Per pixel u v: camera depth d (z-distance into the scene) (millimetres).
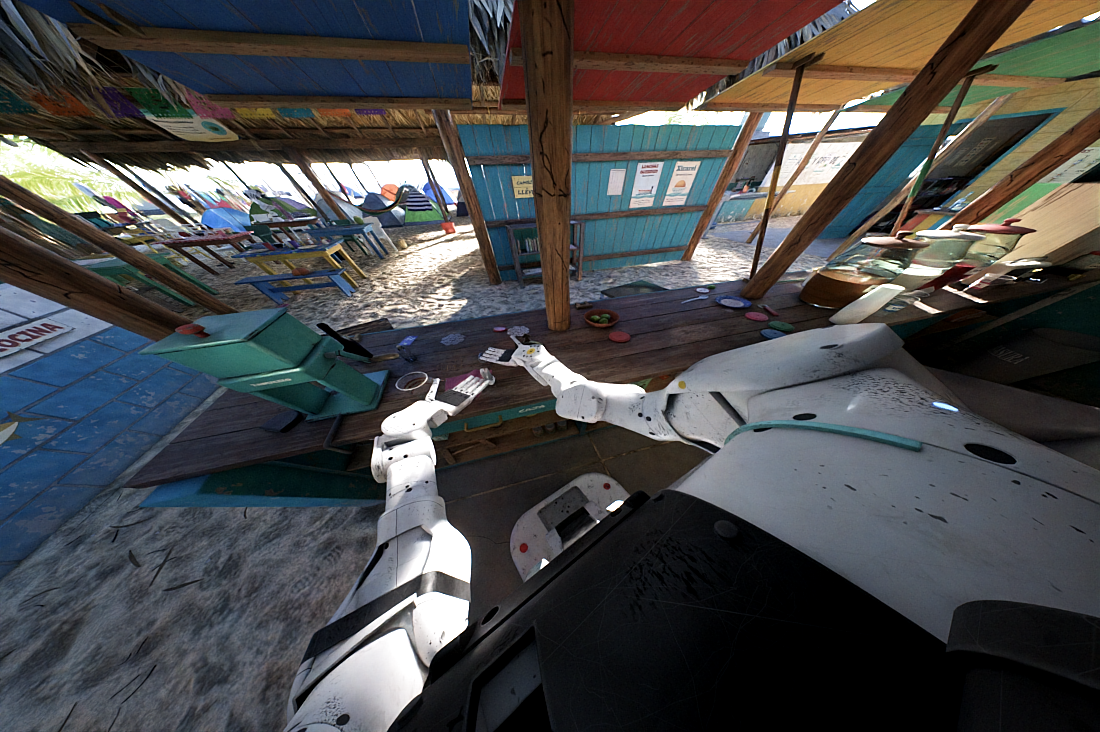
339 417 674
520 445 1340
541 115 463
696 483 93
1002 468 62
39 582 1001
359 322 2756
